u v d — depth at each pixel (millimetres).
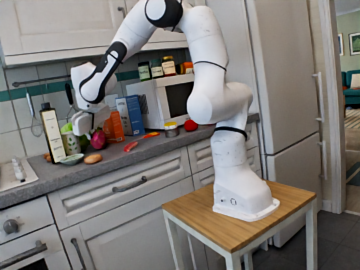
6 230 729
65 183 848
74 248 885
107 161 939
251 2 1302
